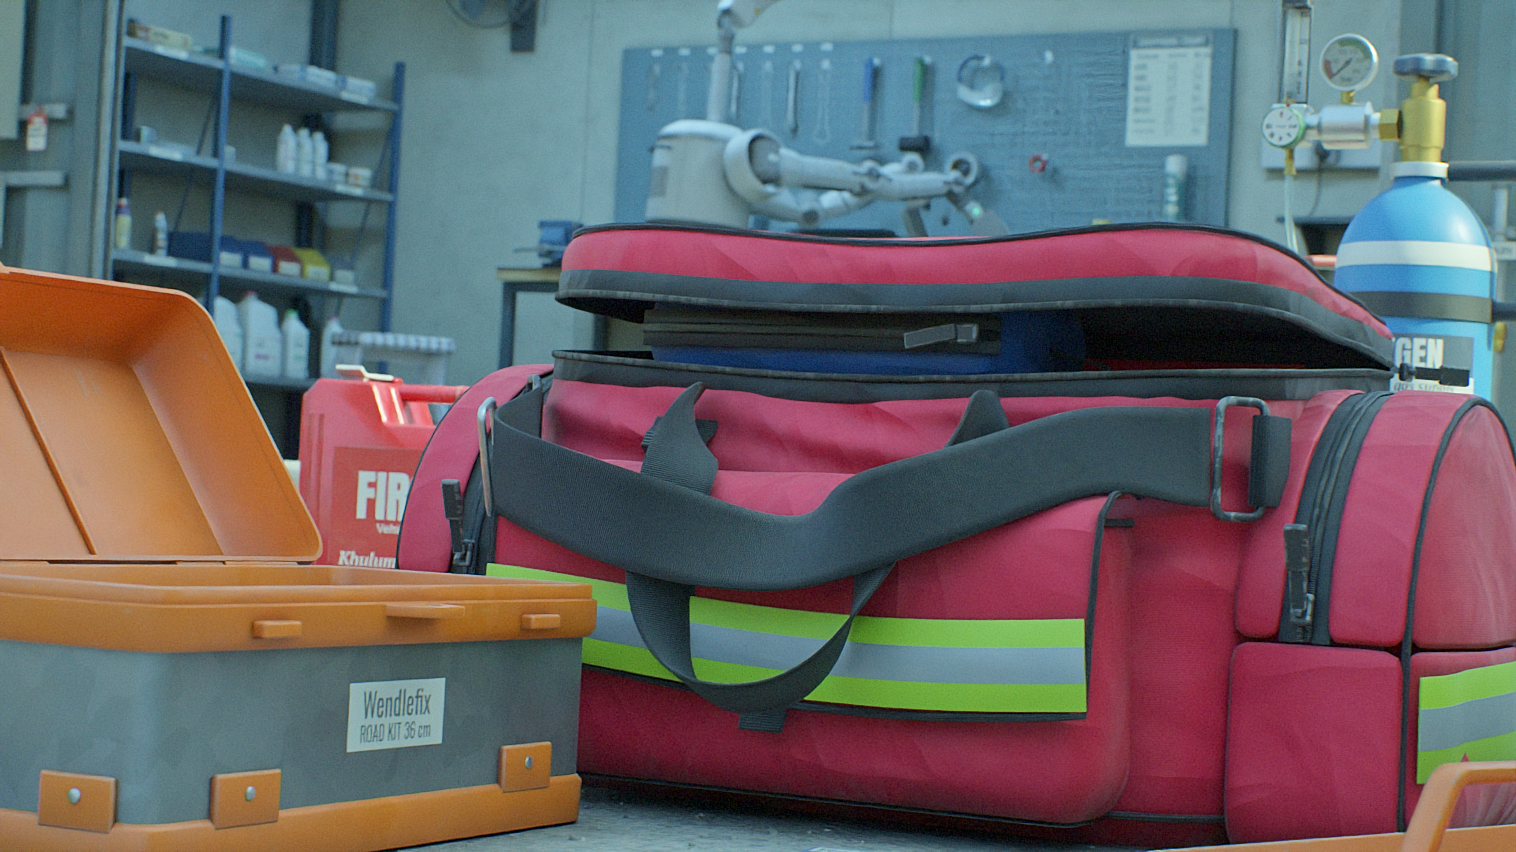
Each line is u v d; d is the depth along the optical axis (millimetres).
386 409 2938
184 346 1569
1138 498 1416
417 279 10725
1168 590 1425
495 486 1520
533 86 10515
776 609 1439
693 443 1493
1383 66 8982
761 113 10014
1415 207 2498
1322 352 1690
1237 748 1427
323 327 10926
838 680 1424
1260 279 1457
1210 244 1449
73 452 1484
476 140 10626
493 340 10548
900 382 1503
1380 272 2492
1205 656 1429
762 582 1414
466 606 1322
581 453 1469
